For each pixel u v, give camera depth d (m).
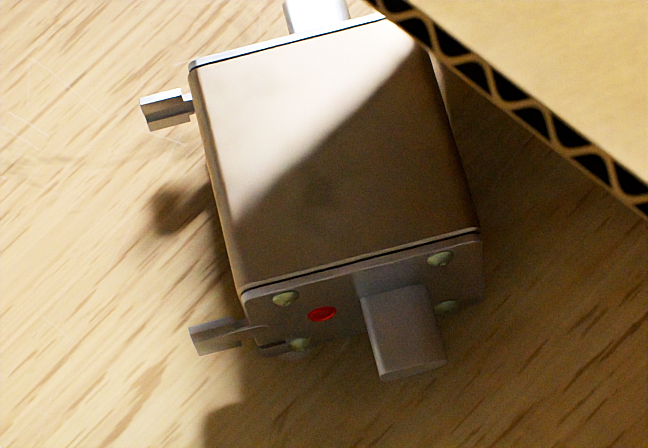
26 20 0.384
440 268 0.328
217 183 0.331
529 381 0.339
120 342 0.351
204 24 0.379
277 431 0.340
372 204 0.325
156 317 0.352
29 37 0.382
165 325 0.351
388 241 0.322
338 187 0.327
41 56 0.380
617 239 0.350
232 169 0.331
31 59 0.380
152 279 0.356
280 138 0.333
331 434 0.339
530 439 0.335
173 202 0.362
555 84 0.178
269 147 0.332
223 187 0.330
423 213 0.323
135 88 0.374
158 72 0.375
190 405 0.344
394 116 0.332
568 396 0.337
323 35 0.341
